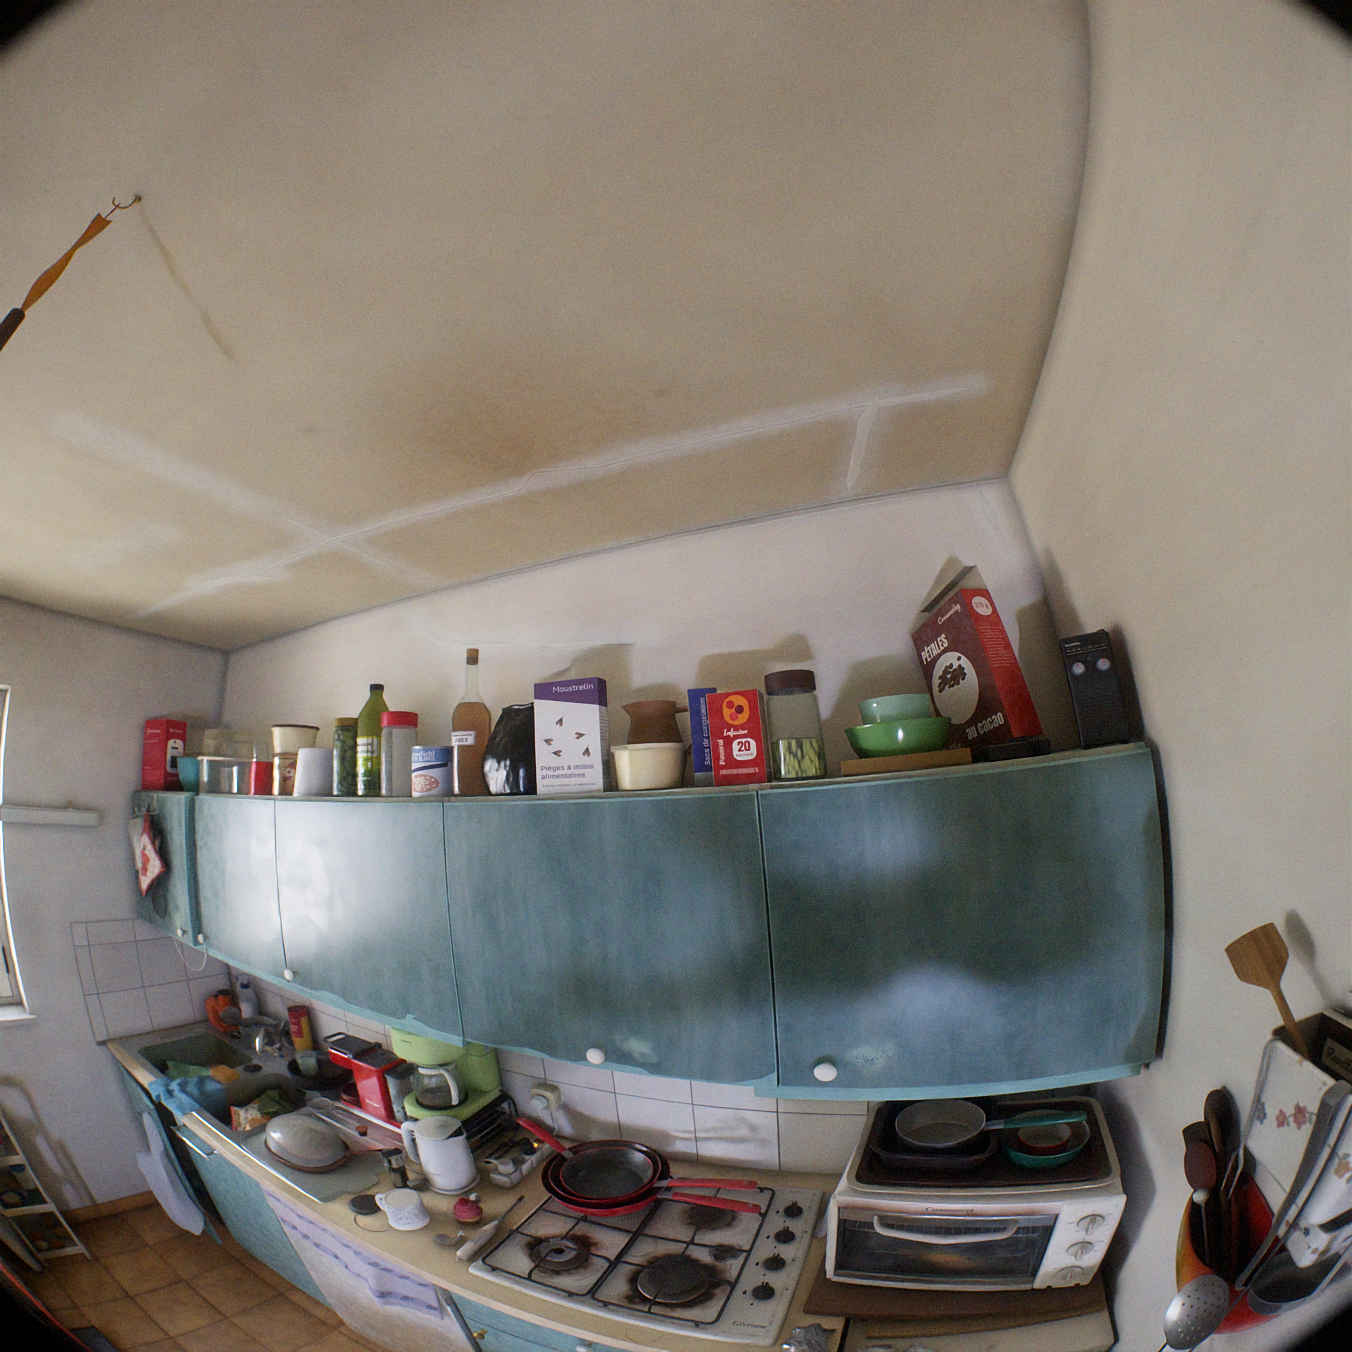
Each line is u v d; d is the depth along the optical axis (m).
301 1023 1.391
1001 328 0.656
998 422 0.900
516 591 1.490
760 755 0.845
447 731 1.471
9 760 1.067
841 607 1.177
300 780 1.209
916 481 1.131
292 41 0.167
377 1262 0.534
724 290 0.613
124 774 1.492
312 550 1.236
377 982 0.973
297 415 0.747
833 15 0.219
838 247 0.536
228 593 1.422
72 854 1.218
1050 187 0.393
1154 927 0.567
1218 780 0.478
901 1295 0.433
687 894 0.808
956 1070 0.610
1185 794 0.556
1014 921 0.643
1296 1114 0.155
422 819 1.010
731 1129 0.974
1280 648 0.355
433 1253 0.574
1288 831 0.343
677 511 1.236
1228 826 0.453
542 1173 0.838
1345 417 0.205
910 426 0.927
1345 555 0.249
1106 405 0.580
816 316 0.661
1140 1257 0.284
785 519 1.265
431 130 0.331
